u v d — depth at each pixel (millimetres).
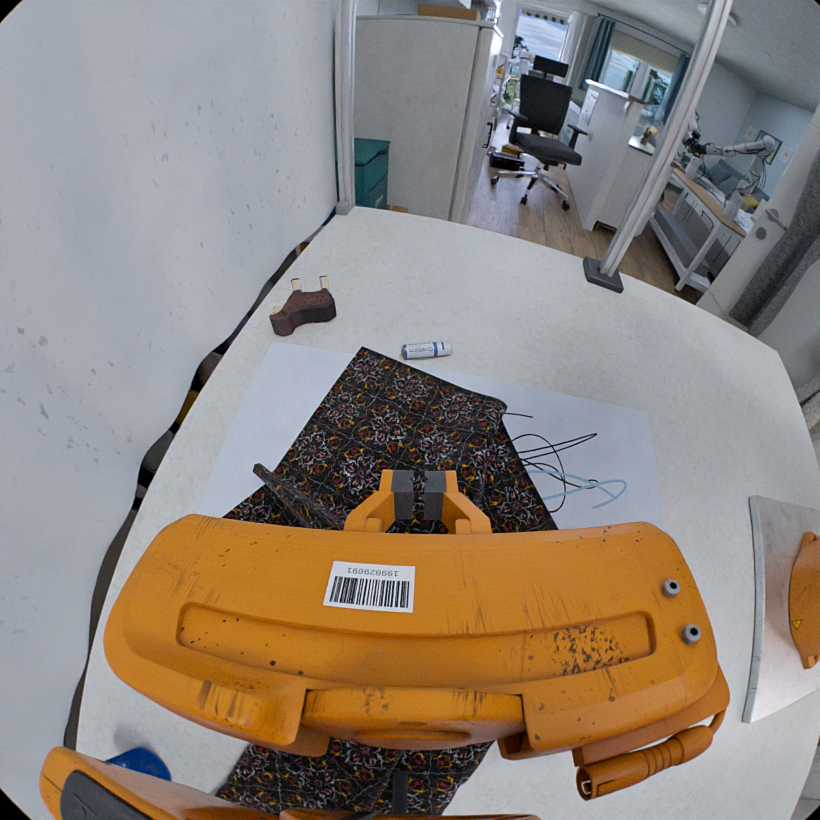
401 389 312
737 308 914
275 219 357
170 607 75
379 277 402
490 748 163
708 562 242
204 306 286
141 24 74
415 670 71
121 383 205
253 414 290
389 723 52
